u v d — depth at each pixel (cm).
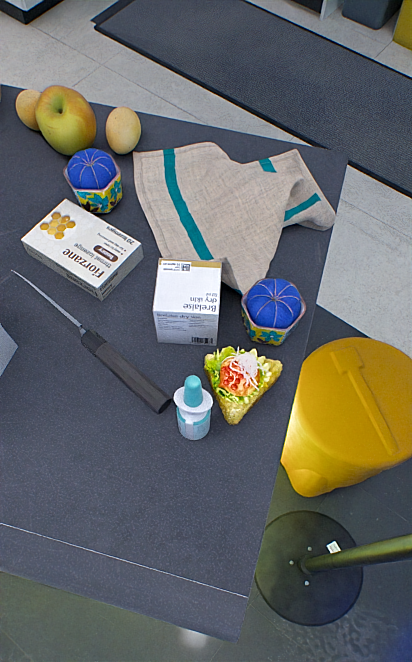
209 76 213.6
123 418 45.1
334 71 215.0
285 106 206.3
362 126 201.6
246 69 215.5
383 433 107.3
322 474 125.2
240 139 59.2
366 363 114.8
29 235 50.4
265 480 42.8
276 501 141.8
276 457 43.7
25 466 43.3
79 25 228.4
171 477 42.9
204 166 57.0
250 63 217.1
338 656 126.2
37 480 42.8
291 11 232.9
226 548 40.6
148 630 128.5
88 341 44.9
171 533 41.1
